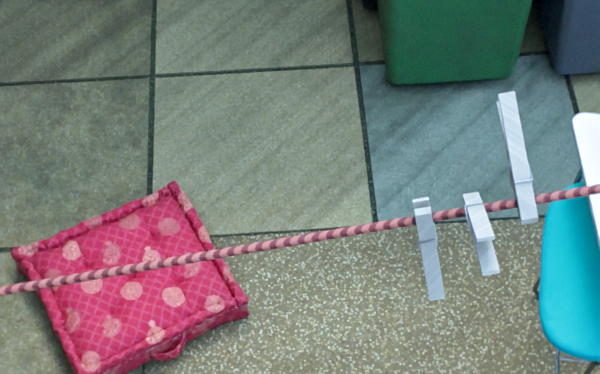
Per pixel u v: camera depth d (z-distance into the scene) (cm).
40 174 335.6
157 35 368.9
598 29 333.6
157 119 347.4
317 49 363.4
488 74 346.1
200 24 371.5
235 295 298.7
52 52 365.3
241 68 359.3
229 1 377.6
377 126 343.4
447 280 309.9
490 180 330.0
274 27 369.8
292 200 327.6
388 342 298.9
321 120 345.5
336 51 362.7
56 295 301.5
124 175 334.6
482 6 323.6
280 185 331.0
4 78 358.9
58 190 331.9
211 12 374.7
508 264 312.5
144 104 351.1
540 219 321.3
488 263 71.9
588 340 241.4
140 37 368.4
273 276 312.1
